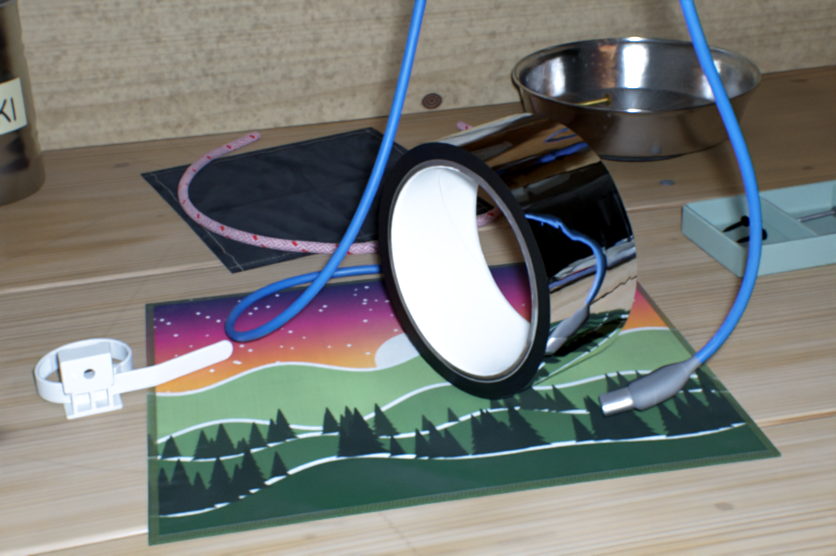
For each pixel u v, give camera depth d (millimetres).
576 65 860
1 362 573
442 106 872
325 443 503
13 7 719
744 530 452
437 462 489
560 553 442
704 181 746
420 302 553
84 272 655
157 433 513
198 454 499
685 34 898
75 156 809
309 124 854
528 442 500
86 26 794
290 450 500
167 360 567
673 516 460
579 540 448
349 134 833
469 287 569
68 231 703
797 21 916
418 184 533
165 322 599
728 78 824
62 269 659
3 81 717
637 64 864
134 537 457
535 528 455
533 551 443
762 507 464
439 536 452
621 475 480
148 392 542
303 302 531
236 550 448
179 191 736
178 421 521
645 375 511
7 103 722
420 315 550
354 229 521
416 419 517
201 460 495
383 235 549
